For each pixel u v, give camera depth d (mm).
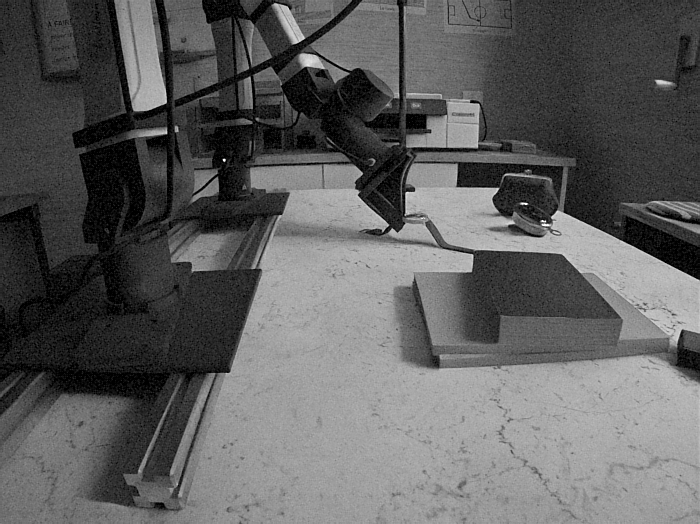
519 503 212
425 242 680
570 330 330
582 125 1534
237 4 647
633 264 575
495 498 217
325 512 214
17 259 1753
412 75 1565
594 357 345
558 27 1496
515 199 827
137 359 282
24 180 1625
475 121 1232
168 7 1412
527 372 334
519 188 817
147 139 328
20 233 1709
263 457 254
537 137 1662
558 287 387
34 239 1619
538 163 1238
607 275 535
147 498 205
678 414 265
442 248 650
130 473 198
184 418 242
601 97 1377
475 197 1041
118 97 276
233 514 210
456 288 455
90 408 289
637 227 836
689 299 453
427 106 1198
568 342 334
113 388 315
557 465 236
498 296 371
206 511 211
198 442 250
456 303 420
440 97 1247
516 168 1651
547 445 253
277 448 262
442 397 310
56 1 1366
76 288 323
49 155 1595
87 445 251
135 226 305
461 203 970
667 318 409
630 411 275
